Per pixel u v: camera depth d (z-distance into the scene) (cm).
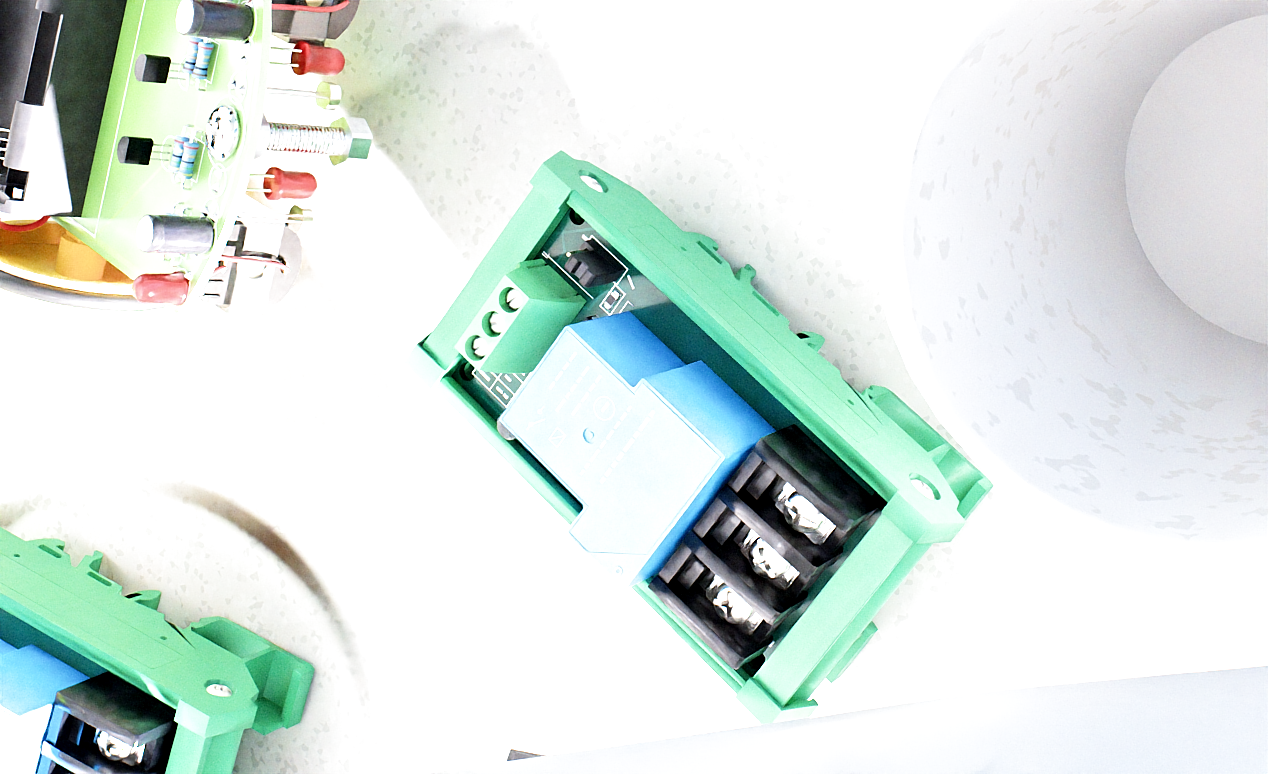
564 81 37.0
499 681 37.4
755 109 35.4
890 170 25.4
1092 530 24.4
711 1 35.8
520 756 34.0
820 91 35.0
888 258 25.4
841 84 34.8
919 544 31.6
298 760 39.2
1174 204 32.1
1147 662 32.6
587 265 32.8
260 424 39.6
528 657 37.2
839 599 31.5
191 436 40.2
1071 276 29.7
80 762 36.2
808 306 35.0
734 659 31.3
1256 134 31.6
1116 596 32.8
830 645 31.6
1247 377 29.9
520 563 37.2
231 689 37.4
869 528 31.7
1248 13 31.3
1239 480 25.7
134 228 36.4
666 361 32.7
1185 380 29.3
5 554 39.8
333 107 35.3
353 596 38.7
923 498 31.4
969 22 25.2
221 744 36.8
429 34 38.1
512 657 37.3
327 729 38.9
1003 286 27.9
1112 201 31.9
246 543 39.7
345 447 38.8
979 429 25.1
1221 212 31.8
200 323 40.2
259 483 39.6
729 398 32.3
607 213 33.6
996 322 27.2
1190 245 32.0
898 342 25.4
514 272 33.1
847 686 34.7
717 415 31.6
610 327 32.6
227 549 39.9
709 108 35.8
